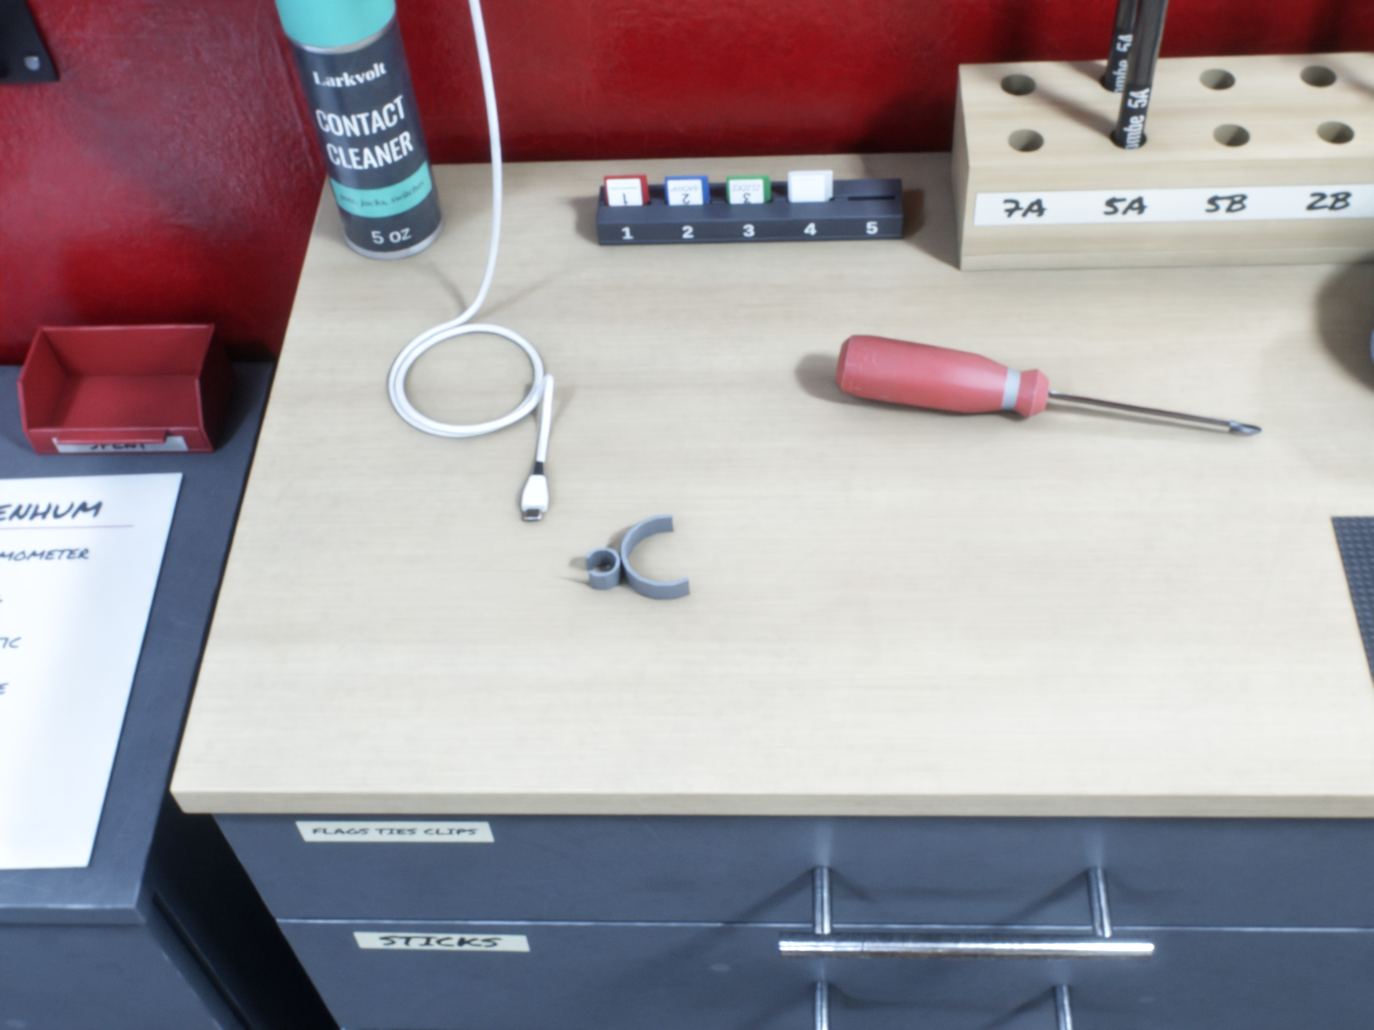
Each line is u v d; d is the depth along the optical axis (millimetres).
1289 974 871
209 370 1088
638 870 804
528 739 750
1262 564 783
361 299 931
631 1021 957
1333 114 863
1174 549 791
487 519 829
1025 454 833
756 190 926
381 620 795
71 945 957
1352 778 712
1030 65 903
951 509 814
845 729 742
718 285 920
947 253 924
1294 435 829
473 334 909
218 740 760
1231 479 815
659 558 807
